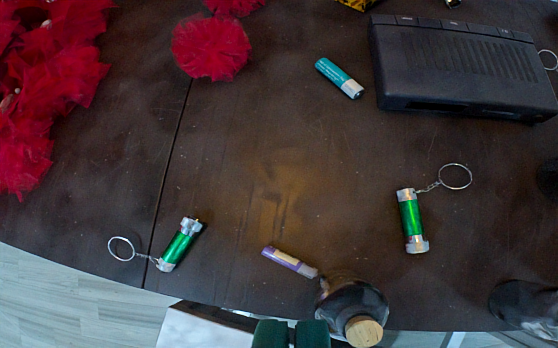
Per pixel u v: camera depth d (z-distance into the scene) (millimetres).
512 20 210
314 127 231
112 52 306
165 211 242
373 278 195
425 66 190
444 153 203
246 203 229
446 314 174
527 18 206
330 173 220
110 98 286
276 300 206
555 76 188
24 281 1003
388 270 194
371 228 204
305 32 256
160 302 865
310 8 262
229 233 226
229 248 223
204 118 255
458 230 188
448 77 184
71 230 259
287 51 254
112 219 251
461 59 185
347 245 205
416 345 670
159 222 241
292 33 258
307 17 260
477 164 195
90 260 247
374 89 228
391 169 210
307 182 222
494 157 192
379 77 205
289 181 225
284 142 234
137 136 266
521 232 173
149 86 278
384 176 210
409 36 199
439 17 230
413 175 205
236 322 262
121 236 245
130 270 236
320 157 225
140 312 871
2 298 1015
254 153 237
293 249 213
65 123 294
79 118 290
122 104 280
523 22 206
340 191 215
